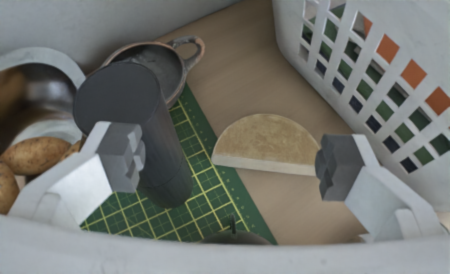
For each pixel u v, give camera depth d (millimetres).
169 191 273
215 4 485
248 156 335
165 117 189
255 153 338
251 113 400
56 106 362
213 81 423
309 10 500
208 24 479
